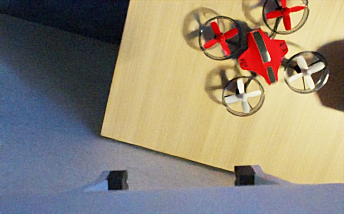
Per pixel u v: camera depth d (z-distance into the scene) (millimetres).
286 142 353
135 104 355
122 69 346
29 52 648
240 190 129
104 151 344
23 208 125
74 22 1087
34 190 255
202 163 377
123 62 343
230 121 352
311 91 312
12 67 530
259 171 170
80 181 282
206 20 326
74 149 332
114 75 348
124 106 356
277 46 303
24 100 416
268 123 349
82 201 128
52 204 127
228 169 367
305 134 349
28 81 487
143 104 354
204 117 353
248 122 350
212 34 329
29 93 443
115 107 358
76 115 414
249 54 306
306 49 326
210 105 349
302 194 123
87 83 553
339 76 330
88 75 601
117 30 1086
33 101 421
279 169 362
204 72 340
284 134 351
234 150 360
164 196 128
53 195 135
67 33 967
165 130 360
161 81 346
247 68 311
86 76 591
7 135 324
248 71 336
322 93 336
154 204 122
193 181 333
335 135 347
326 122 344
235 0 318
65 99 457
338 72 329
